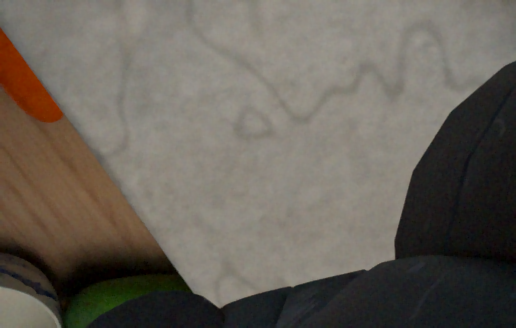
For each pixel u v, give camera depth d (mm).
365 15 322
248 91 325
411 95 341
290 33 319
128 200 335
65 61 306
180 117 324
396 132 346
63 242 505
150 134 324
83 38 304
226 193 341
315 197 351
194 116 325
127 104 317
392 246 369
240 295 363
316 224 356
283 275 363
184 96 321
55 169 485
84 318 468
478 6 331
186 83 319
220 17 311
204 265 353
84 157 486
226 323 68
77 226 503
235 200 343
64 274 514
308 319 63
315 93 331
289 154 340
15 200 488
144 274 503
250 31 316
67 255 509
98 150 323
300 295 67
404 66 335
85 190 494
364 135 344
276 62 323
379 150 348
